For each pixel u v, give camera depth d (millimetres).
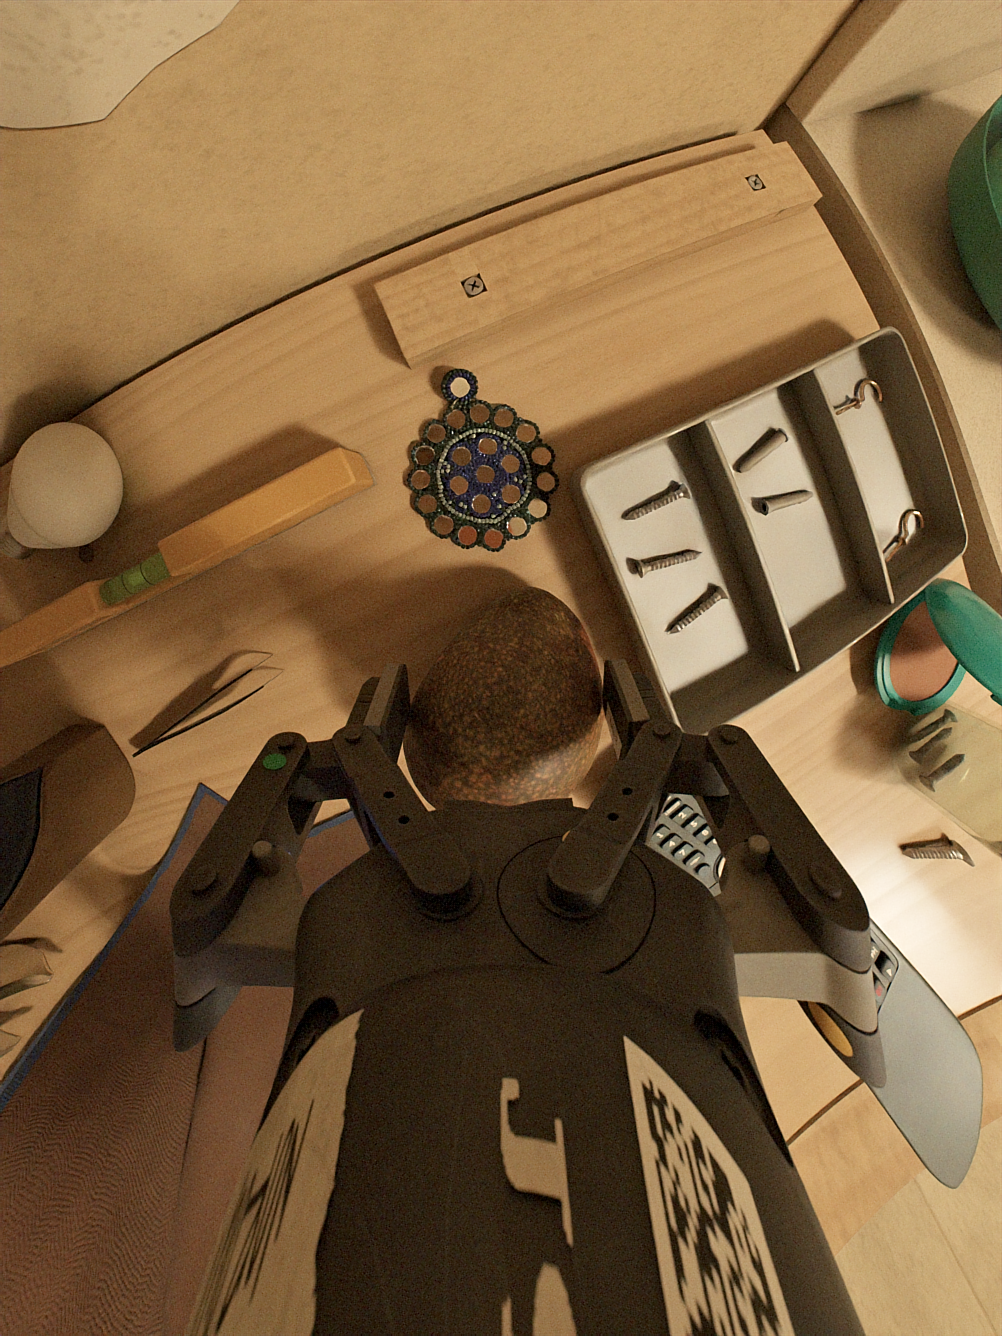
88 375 217
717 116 250
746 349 238
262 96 129
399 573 220
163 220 156
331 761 118
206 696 208
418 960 61
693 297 242
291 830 98
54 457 170
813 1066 186
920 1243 901
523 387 233
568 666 165
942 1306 895
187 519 221
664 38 171
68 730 192
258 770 105
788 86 235
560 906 69
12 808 153
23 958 181
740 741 113
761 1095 52
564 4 139
